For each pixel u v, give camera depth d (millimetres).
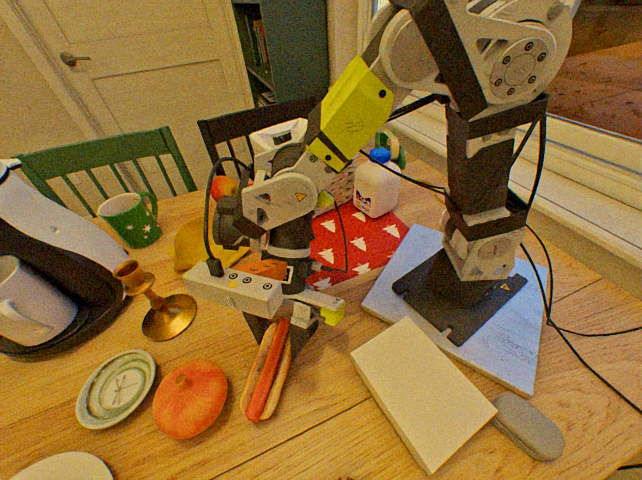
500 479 271
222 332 414
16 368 397
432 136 754
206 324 427
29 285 354
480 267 335
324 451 299
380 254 507
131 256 557
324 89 1225
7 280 329
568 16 171
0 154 1487
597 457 278
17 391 372
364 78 190
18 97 1374
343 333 398
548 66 181
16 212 325
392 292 428
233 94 1793
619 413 304
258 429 318
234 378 363
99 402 345
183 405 287
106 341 418
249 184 733
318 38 1086
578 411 308
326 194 313
